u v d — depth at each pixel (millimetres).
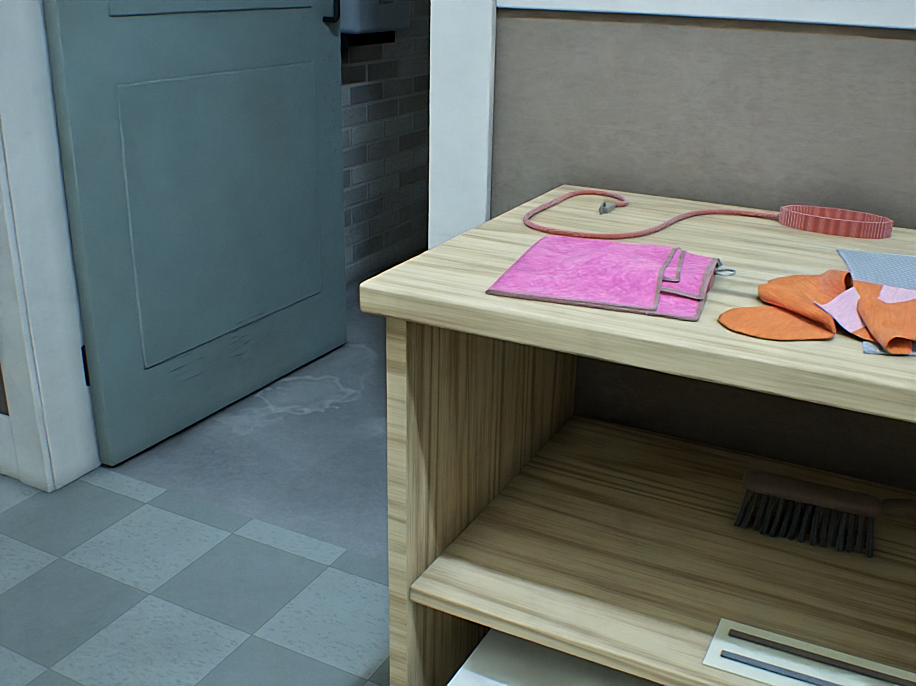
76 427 2024
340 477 2091
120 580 1719
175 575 1739
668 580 981
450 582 971
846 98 1070
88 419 2051
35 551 1795
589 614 926
